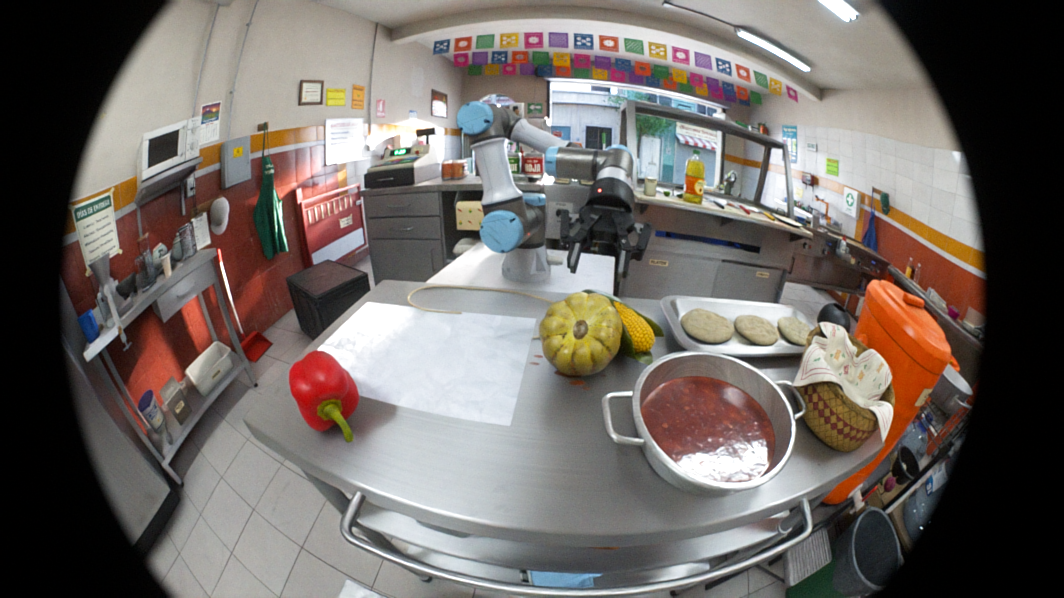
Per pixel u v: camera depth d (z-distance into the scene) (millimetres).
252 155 1455
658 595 554
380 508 417
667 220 1501
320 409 241
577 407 317
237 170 1287
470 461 253
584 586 506
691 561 309
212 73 643
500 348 411
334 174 2552
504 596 621
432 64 3956
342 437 258
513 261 782
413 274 1873
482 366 377
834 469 156
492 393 335
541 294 552
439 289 567
